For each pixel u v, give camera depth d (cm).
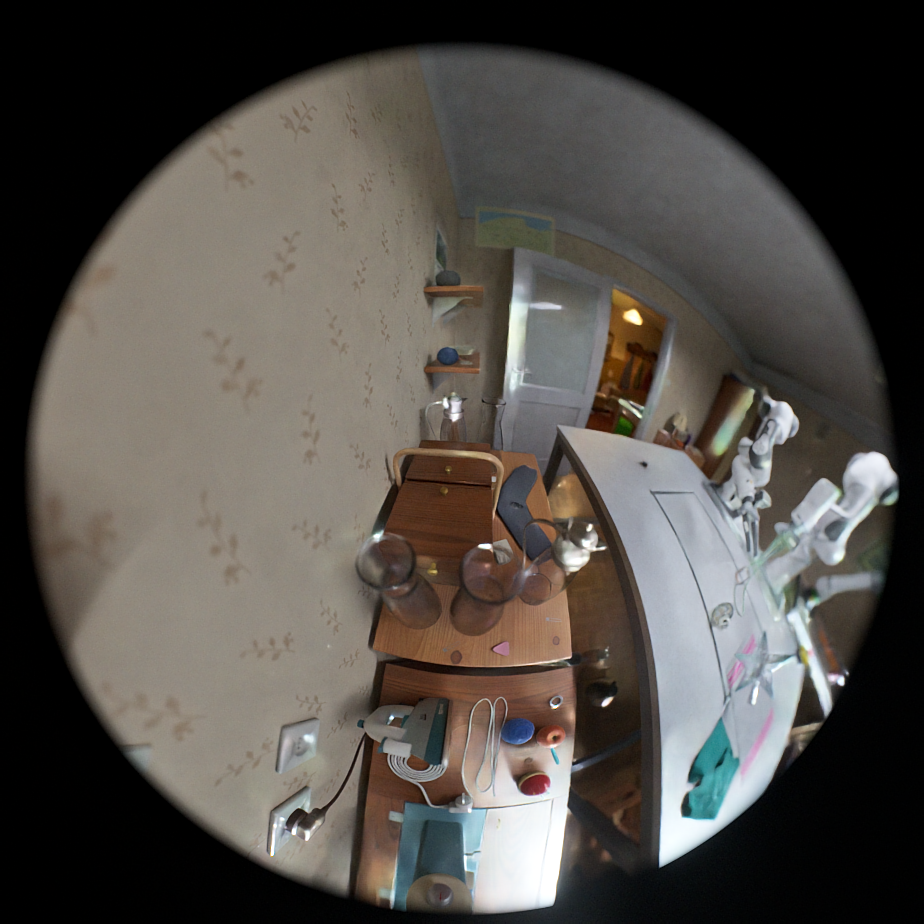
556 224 48.6
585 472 64.0
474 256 82.7
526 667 44.8
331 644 18.9
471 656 29.3
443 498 42.6
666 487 57.1
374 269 19.2
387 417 41.5
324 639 17.8
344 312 18.1
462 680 29.4
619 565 40.7
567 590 112.1
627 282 66.4
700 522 40.5
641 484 58.2
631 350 267.4
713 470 110.1
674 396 119.2
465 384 157.6
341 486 26.9
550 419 160.0
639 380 295.2
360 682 22.6
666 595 25.9
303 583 16.9
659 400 129.0
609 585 109.2
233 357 6.2
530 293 91.2
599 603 100.2
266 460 12.7
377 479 39.9
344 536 27.7
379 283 22.7
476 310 115.1
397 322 35.4
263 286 5.2
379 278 21.9
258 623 8.4
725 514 38.6
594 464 66.0
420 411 67.7
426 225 26.4
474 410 172.7
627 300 161.4
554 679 27.3
